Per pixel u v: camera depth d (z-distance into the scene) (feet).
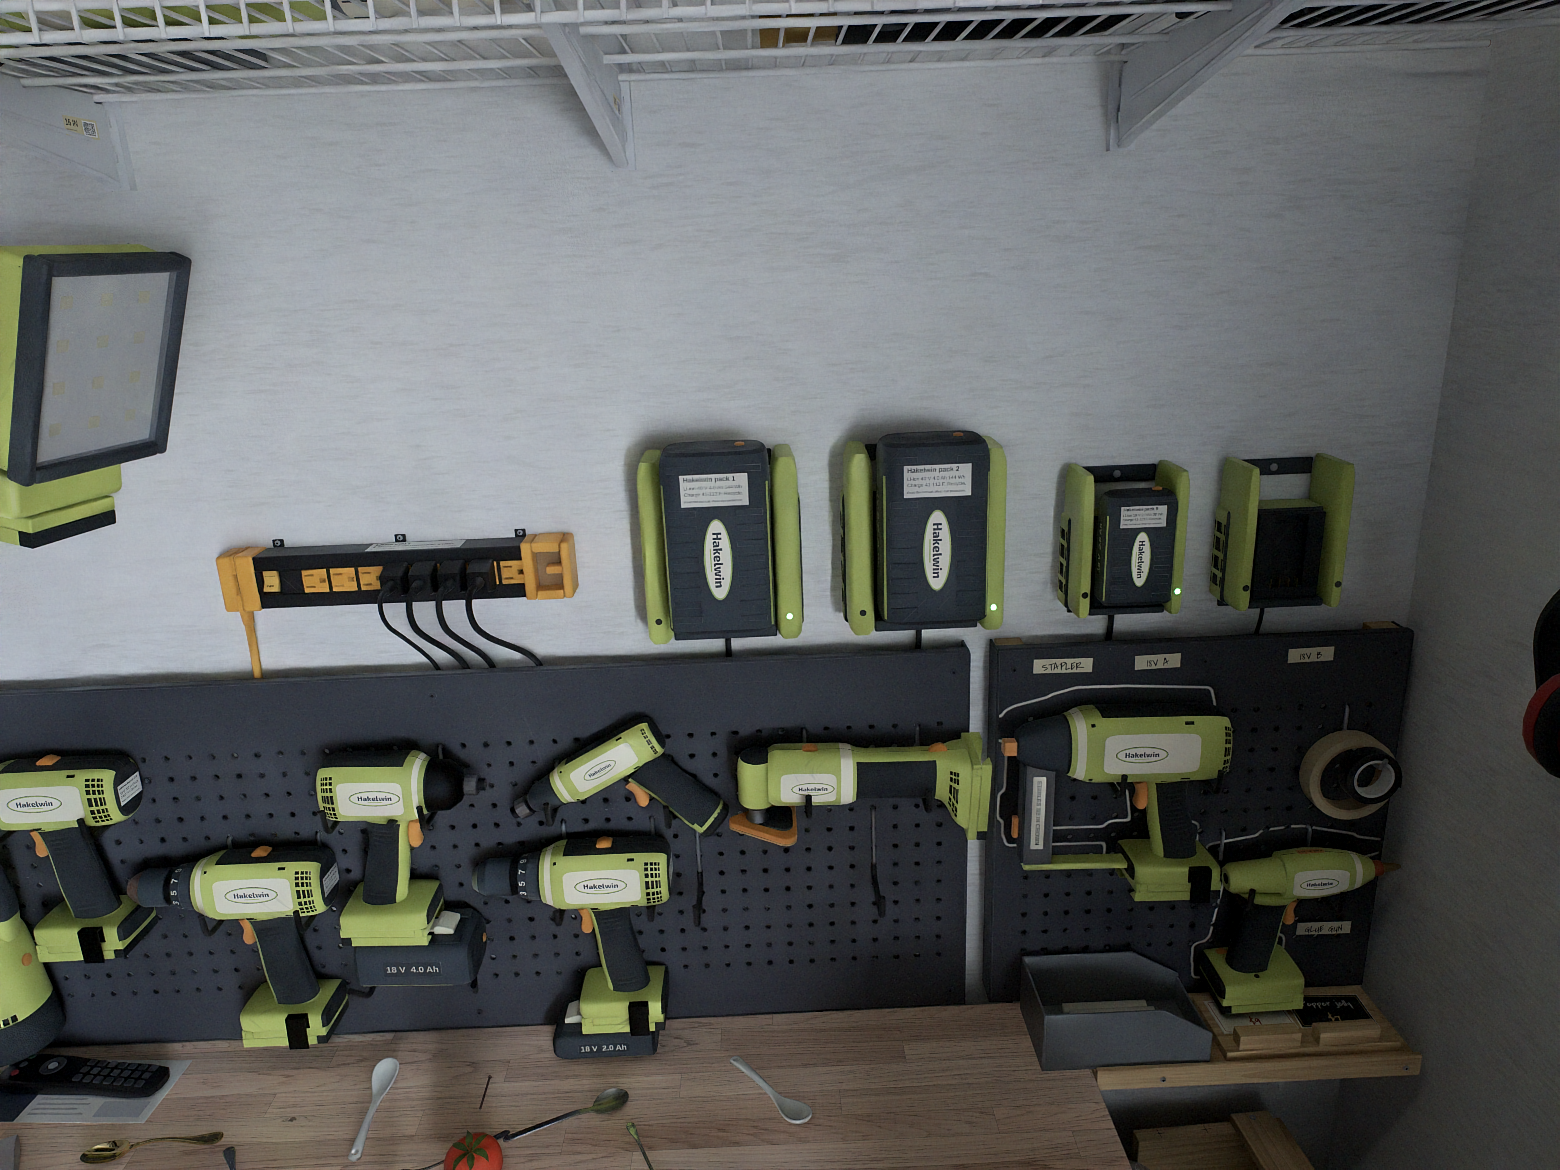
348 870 4.231
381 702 3.870
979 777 3.698
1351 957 4.293
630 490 3.796
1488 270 3.483
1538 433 3.290
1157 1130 4.448
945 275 3.598
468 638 3.950
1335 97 3.457
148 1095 3.981
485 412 3.702
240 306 3.579
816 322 3.635
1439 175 3.536
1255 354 3.699
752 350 3.658
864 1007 4.314
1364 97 3.459
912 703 3.917
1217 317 3.659
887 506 3.387
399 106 3.405
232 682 3.841
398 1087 4.006
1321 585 3.766
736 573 3.432
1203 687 3.922
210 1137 3.797
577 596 3.910
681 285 3.589
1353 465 3.590
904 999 4.307
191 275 3.546
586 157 3.463
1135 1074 3.921
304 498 3.779
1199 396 3.739
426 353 3.638
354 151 3.442
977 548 3.419
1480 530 3.578
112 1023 4.260
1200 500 3.852
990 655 3.985
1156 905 4.200
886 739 3.958
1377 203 3.558
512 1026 4.300
